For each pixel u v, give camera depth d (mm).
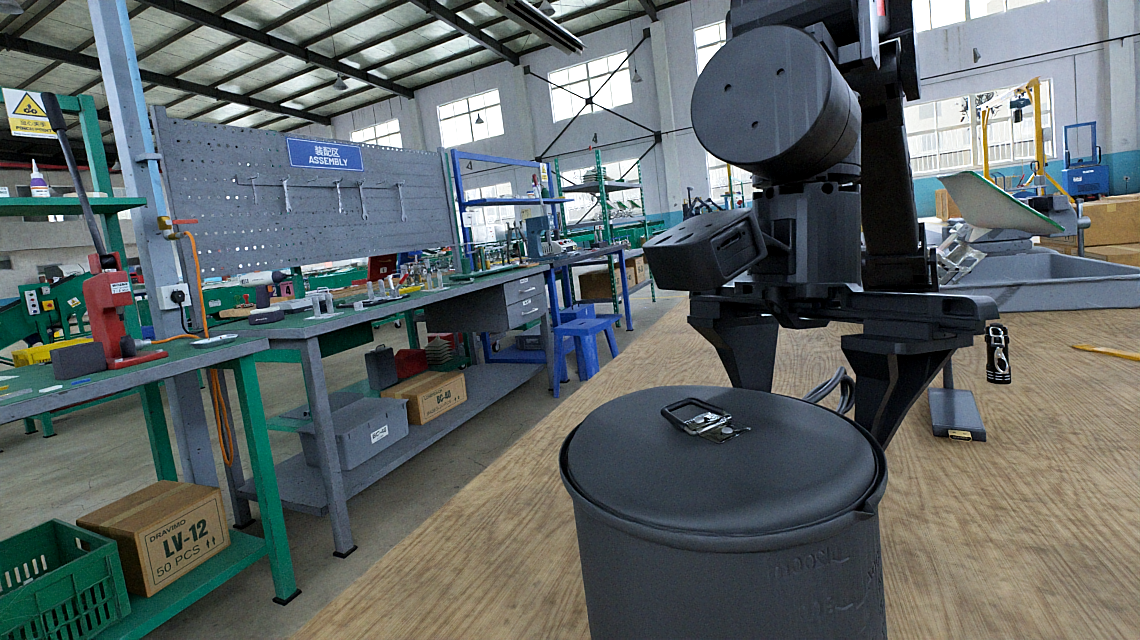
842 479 188
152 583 1393
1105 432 380
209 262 2033
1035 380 490
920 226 593
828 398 511
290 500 1849
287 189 2368
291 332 1646
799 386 553
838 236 256
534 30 3785
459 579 308
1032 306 720
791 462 203
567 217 20672
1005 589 249
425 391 2490
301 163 2444
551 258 3496
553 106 20276
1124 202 3504
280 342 1733
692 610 184
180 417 1857
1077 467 341
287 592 1540
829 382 328
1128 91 12638
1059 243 3828
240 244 2150
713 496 189
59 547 1465
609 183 5002
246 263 2167
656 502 194
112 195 1751
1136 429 379
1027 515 300
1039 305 716
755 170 233
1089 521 288
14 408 1019
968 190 815
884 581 264
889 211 544
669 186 18214
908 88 439
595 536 213
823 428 231
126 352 1321
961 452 378
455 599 291
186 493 1571
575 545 327
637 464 223
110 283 1290
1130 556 259
